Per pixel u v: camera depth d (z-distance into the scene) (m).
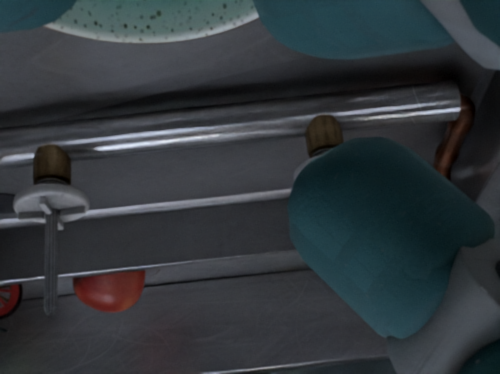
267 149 0.507
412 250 0.085
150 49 0.390
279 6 0.071
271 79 0.428
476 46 0.060
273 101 0.428
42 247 0.566
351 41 0.070
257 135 0.428
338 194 0.089
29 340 0.756
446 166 0.503
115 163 0.504
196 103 0.444
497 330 0.079
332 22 0.068
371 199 0.088
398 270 0.085
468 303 0.081
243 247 0.559
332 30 0.069
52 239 0.407
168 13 0.274
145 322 0.758
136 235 0.567
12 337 0.758
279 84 0.433
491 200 0.651
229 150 0.503
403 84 0.447
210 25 0.270
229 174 0.537
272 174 0.544
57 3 0.069
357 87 0.445
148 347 0.748
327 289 0.765
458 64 0.433
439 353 0.084
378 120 0.427
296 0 0.069
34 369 0.744
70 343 0.753
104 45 0.383
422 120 0.430
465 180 0.518
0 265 0.561
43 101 0.425
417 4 0.061
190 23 0.272
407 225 0.086
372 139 0.094
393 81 0.443
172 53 0.395
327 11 0.067
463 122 0.450
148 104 0.439
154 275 0.747
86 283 0.587
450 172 0.515
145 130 0.423
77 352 0.749
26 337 0.757
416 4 0.060
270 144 0.501
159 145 0.428
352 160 0.091
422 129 0.502
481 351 0.080
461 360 0.082
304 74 0.426
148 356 0.744
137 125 0.424
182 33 0.271
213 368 0.737
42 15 0.069
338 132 0.421
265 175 0.544
